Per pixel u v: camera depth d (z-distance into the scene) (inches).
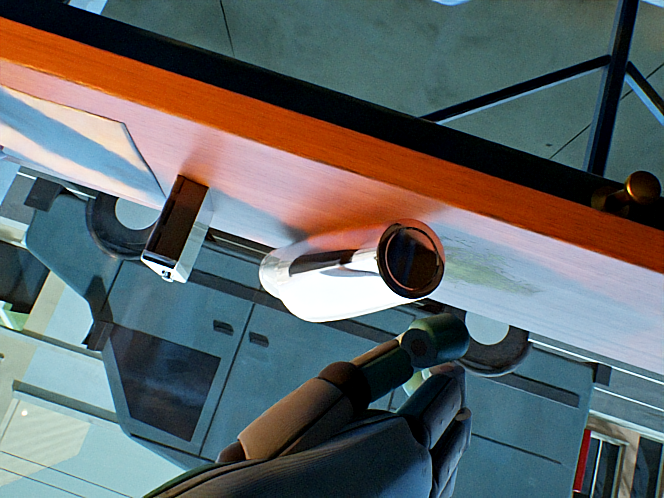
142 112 13.68
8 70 13.81
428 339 7.79
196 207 18.32
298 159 13.39
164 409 165.02
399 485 6.22
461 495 165.09
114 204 179.06
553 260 14.67
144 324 170.97
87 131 16.80
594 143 25.96
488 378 173.81
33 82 14.09
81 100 14.27
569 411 173.62
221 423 165.33
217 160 15.56
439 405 7.31
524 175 15.36
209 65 15.51
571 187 15.37
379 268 13.40
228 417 165.90
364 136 13.38
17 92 15.23
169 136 14.84
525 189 13.33
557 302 18.93
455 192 13.18
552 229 13.12
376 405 169.86
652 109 27.19
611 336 21.41
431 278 14.15
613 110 26.35
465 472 166.81
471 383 173.62
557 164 15.52
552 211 13.23
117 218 177.97
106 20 15.64
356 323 175.26
